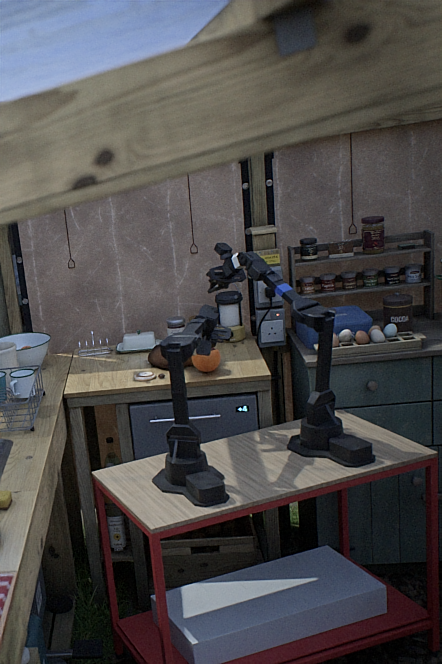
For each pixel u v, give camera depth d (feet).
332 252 10.781
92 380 10.482
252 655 8.940
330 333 8.667
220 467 8.984
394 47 3.204
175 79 3.348
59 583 11.002
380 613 9.269
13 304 11.869
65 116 3.452
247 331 11.680
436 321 10.682
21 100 3.459
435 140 10.599
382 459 8.612
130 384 10.125
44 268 11.821
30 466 8.248
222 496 8.226
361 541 10.605
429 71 3.212
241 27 3.259
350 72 3.251
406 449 8.748
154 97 3.380
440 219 10.876
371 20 3.188
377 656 9.418
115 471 9.278
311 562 9.830
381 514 10.456
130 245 11.546
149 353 10.699
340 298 11.358
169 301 11.707
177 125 3.400
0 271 11.849
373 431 9.280
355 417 9.711
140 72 3.359
